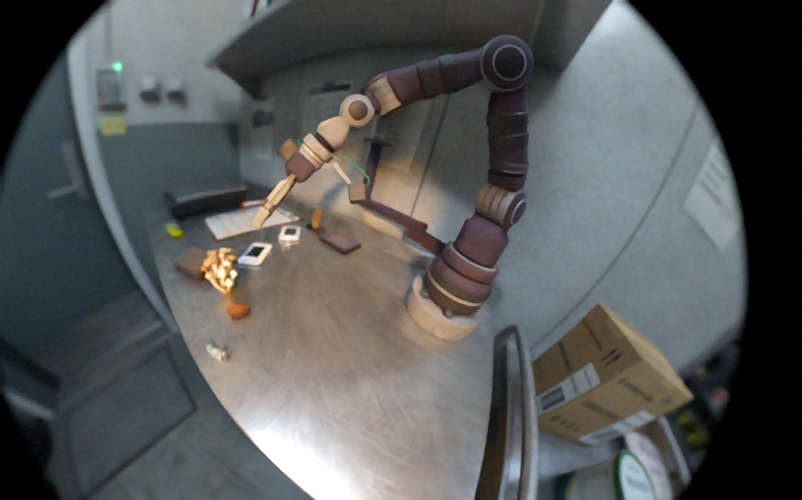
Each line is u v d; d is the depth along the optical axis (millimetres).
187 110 464
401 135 400
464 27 160
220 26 301
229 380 185
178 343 859
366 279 425
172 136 478
